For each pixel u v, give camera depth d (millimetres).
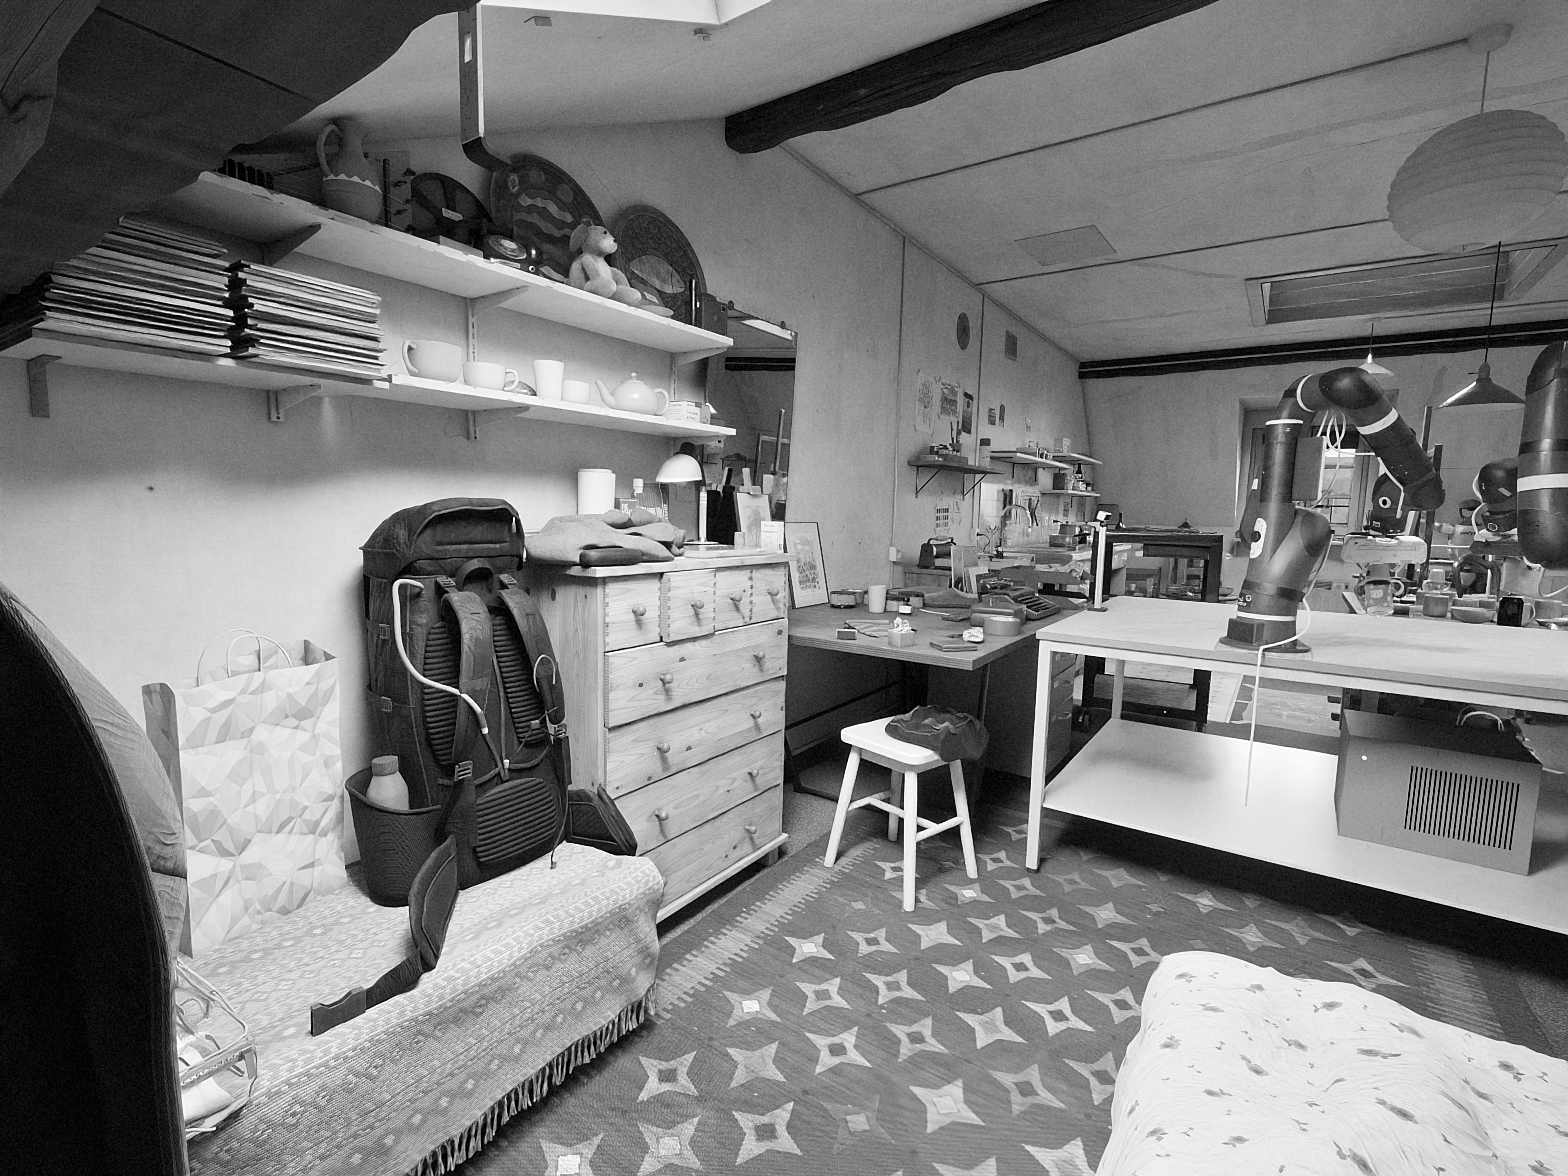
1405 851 2052
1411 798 2044
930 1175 1270
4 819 410
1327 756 2861
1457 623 2648
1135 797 2402
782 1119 1380
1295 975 1850
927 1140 1340
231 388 1404
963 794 2281
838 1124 1372
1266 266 4000
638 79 1618
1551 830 2214
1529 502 1679
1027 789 3066
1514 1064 997
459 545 1516
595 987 1440
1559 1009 1747
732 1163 1285
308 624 1548
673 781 1922
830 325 3141
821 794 2915
